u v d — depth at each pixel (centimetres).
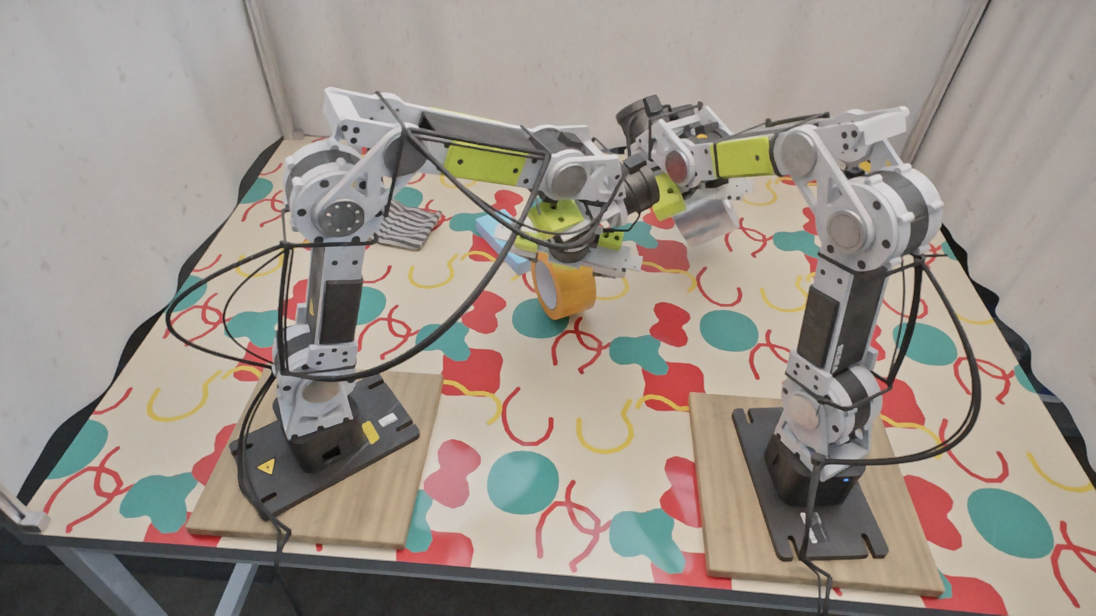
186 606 149.6
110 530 80.1
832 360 69.4
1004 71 113.4
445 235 122.2
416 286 112.0
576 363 100.2
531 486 85.0
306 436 79.0
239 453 82.3
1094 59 94.2
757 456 85.6
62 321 86.7
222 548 79.0
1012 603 75.7
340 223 62.0
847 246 60.9
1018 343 182.4
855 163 66.0
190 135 112.0
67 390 90.0
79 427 182.8
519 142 68.8
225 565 155.7
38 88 81.3
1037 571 78.4
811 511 70.4
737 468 85.5
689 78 132.0
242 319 105.8
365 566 79.5
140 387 95.6
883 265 60.3
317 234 62.9
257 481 81.9
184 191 112.8
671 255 119.1
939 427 92.9
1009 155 110.0
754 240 122.6
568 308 101.4
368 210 62.8
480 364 99.7
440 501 83.3
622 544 79.6
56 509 82.0
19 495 168.1
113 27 93.9
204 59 118.7
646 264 117.1
